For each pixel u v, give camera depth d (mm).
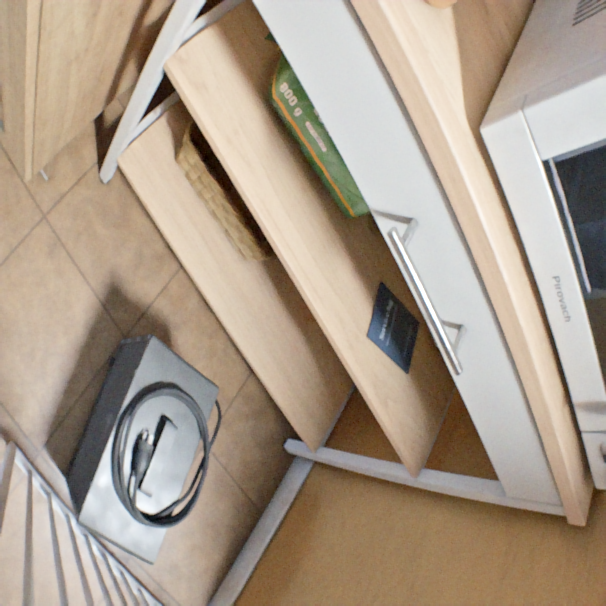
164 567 1002
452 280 475
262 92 674
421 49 362
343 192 696
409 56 351
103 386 939
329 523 1002
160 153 924
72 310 934
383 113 411
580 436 533
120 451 701
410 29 355
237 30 655
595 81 284
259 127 665
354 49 388
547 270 412
